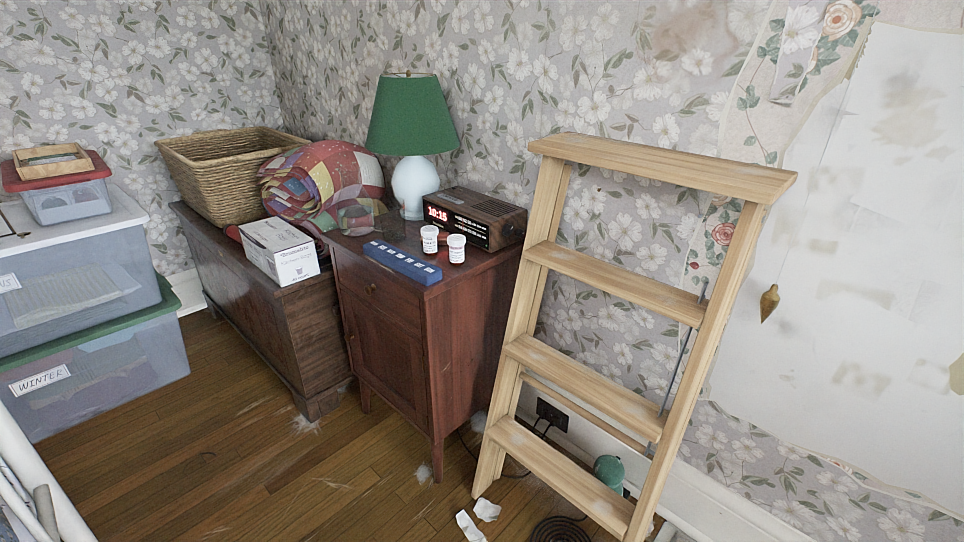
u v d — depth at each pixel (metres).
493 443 1.146
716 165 0.754
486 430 1.121
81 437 1.357
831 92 0.662
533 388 1.362
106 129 1.569
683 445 1.068
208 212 1.519
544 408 1.345
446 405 1.114
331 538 1.096
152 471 1.256
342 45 1.481
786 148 0.724
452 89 1.199
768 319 0.834
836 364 0.780
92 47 1.476
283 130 2.008
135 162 1.659
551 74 0.976
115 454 1.305
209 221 1.559
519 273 0.995
